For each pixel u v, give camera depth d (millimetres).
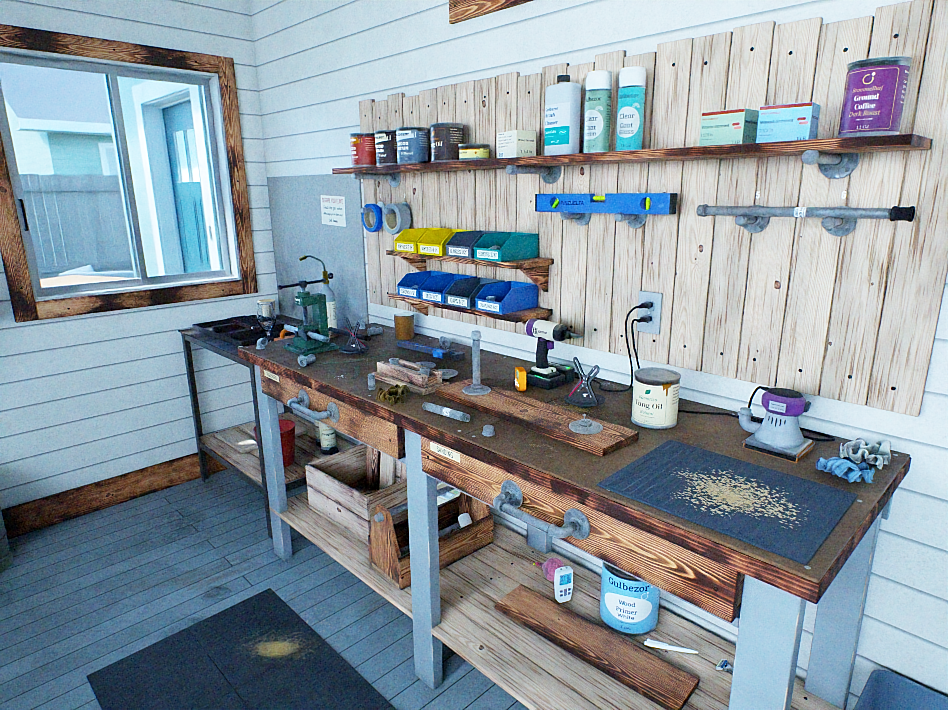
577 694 1506
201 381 3076
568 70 1709
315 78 2643
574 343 1877
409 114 2222
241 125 2990
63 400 2661
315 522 2302
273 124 2977
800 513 1061
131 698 1767
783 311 1419
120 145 2689
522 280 1981
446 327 2330
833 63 1255
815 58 1277
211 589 2259
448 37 2037
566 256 1836
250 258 3122
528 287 1895
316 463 2379
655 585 1118
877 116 1108
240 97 2963
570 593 1842
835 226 1296
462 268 2174
